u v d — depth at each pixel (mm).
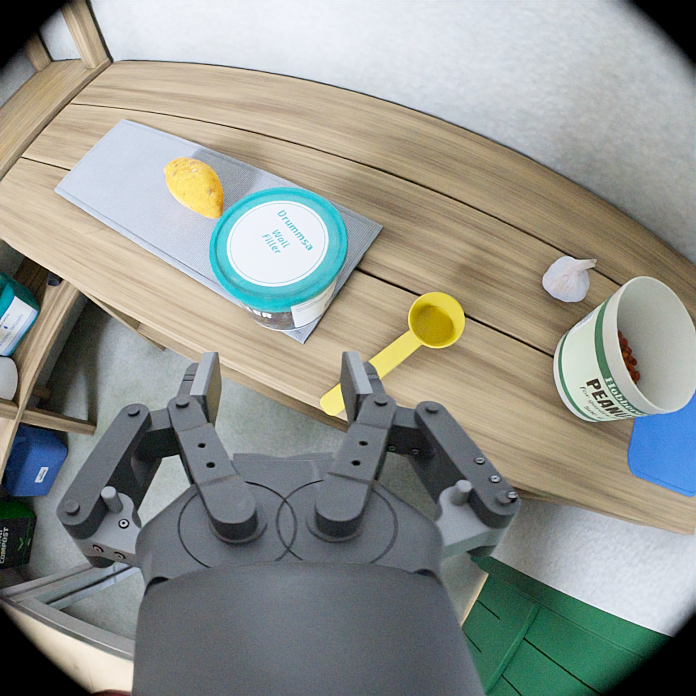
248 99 497
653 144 353
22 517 899
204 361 162
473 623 910
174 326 385
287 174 451
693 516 339
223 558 81
